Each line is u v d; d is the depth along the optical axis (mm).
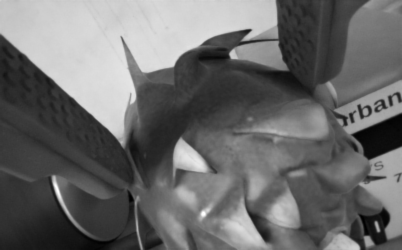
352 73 171
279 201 73
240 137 83
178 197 86
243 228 72
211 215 79
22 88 58
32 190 242
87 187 80
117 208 306
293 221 70
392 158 183
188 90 94
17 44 417
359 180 77
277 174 78
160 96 101
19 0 391
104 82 450
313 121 77
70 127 68
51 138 61
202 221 81
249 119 83
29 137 58
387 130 172
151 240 265
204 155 84
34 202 240
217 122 86
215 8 408
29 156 61
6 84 53
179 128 89
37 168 65
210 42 111
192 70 94
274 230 76
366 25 211
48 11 399
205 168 68
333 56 79
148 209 103
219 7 408
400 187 194
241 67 102
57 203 237
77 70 439
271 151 81
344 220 88
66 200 242
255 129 80
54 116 63
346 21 70
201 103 92
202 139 85
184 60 87
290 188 79
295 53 88
